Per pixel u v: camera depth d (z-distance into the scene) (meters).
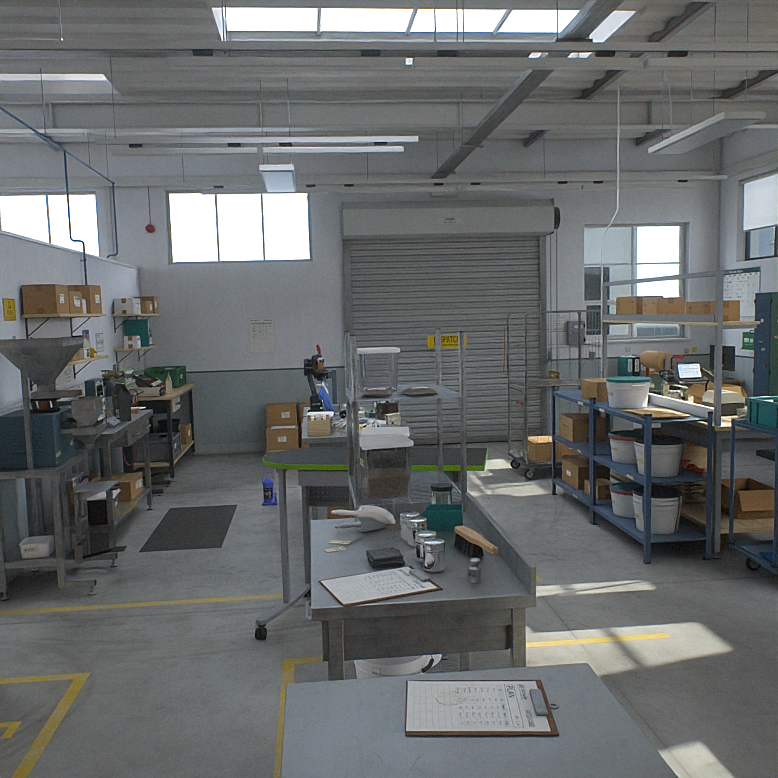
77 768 2.961
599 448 6.298
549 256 9.795
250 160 9.331
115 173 9.199
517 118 7.499
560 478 7.044
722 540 5.567
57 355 4.758
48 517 5.875
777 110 7.735
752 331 9.314
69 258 6.635
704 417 5.135
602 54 4.078
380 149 6.107
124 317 8.526
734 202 9.599
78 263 6.890
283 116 7.290
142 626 4.307
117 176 9.204
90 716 3.346
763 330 8.297
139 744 3.115
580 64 4.057
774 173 8.819
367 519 2.920
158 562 5.426
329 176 9.389
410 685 1.749
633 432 5.838
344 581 2.325
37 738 3.181
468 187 8.189
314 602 2.177
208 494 7.455
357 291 9.545
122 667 3.808
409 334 9.664
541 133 8.893
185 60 3.870
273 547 5.700
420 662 2.803
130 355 8.741
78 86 7.151
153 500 7.273
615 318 6.636
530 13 6.231
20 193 9.233
